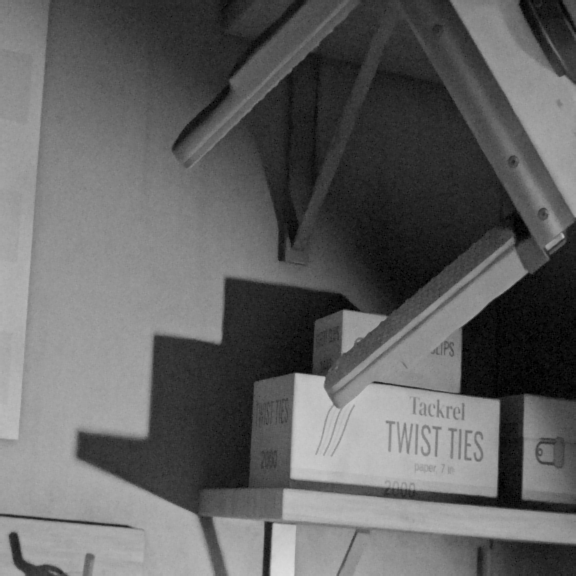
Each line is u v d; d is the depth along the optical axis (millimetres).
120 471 1069
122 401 1075
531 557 1212
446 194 1213
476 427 1034
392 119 1198
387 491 997
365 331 1021
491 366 1214
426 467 1012
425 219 1201
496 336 1220
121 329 1081
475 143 1230
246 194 1135
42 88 1069
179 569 1081
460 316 614
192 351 1103
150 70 1111
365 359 632
